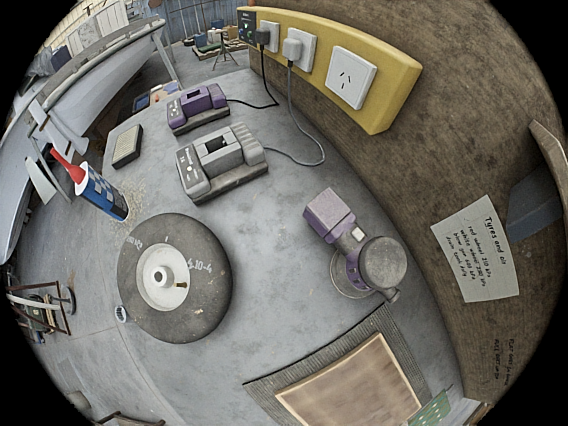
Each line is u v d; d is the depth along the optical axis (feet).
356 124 1.163
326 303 1.043
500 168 0.375
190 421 0.525
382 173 1.168
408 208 1.067
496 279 0.461
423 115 0.672
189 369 0.775
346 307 1.032
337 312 1.018
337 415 0.595
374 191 1.332
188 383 0.718
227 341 0.905
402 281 1.102
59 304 2.174
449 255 0.821
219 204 1.276
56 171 4.667
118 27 1.964
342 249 0.954
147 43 3.285
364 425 0.512
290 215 1.272
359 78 0.681
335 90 0.868
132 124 1.649
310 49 0.814
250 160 1.222
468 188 0.590
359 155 1.303
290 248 1.180
